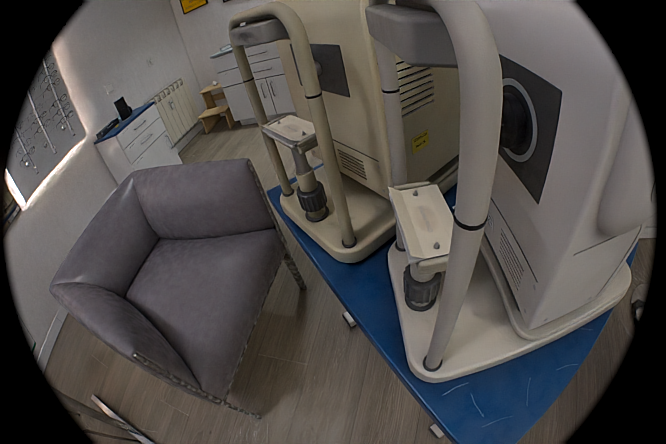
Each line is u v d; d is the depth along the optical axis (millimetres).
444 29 118
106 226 911
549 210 200
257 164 2310
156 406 1005
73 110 1497
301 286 1378
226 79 2546
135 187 1070
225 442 878
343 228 488
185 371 637
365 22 304
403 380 379
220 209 965
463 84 106
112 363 1192
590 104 117
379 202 582
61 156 1460
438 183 588
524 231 258
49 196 1429
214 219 987
